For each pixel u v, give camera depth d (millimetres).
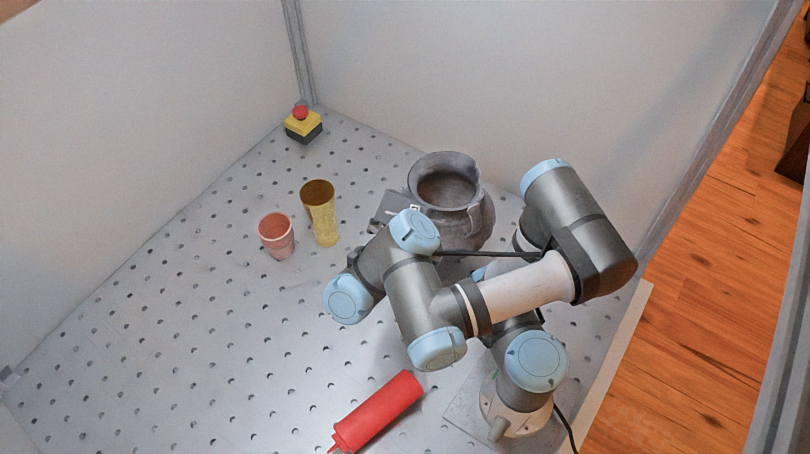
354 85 1232
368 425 815
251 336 971
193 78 1020
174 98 1002
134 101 923
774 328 1750
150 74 926
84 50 790
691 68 720
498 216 1129
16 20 670
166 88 973
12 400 888
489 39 909
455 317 533
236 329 980
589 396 884
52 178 843
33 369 928
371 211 1147
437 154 965
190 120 1065
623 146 895
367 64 1151
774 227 2029
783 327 158
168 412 881
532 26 838
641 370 1687
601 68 815
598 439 1556
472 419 855
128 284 1046
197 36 978
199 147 1124
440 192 1074
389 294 575
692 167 802
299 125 1246
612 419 1592
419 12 959
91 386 909
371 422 817
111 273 1059
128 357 946
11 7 252
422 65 1054
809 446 113
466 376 913
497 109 1017
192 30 961
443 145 1194
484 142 1106
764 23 607
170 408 886
